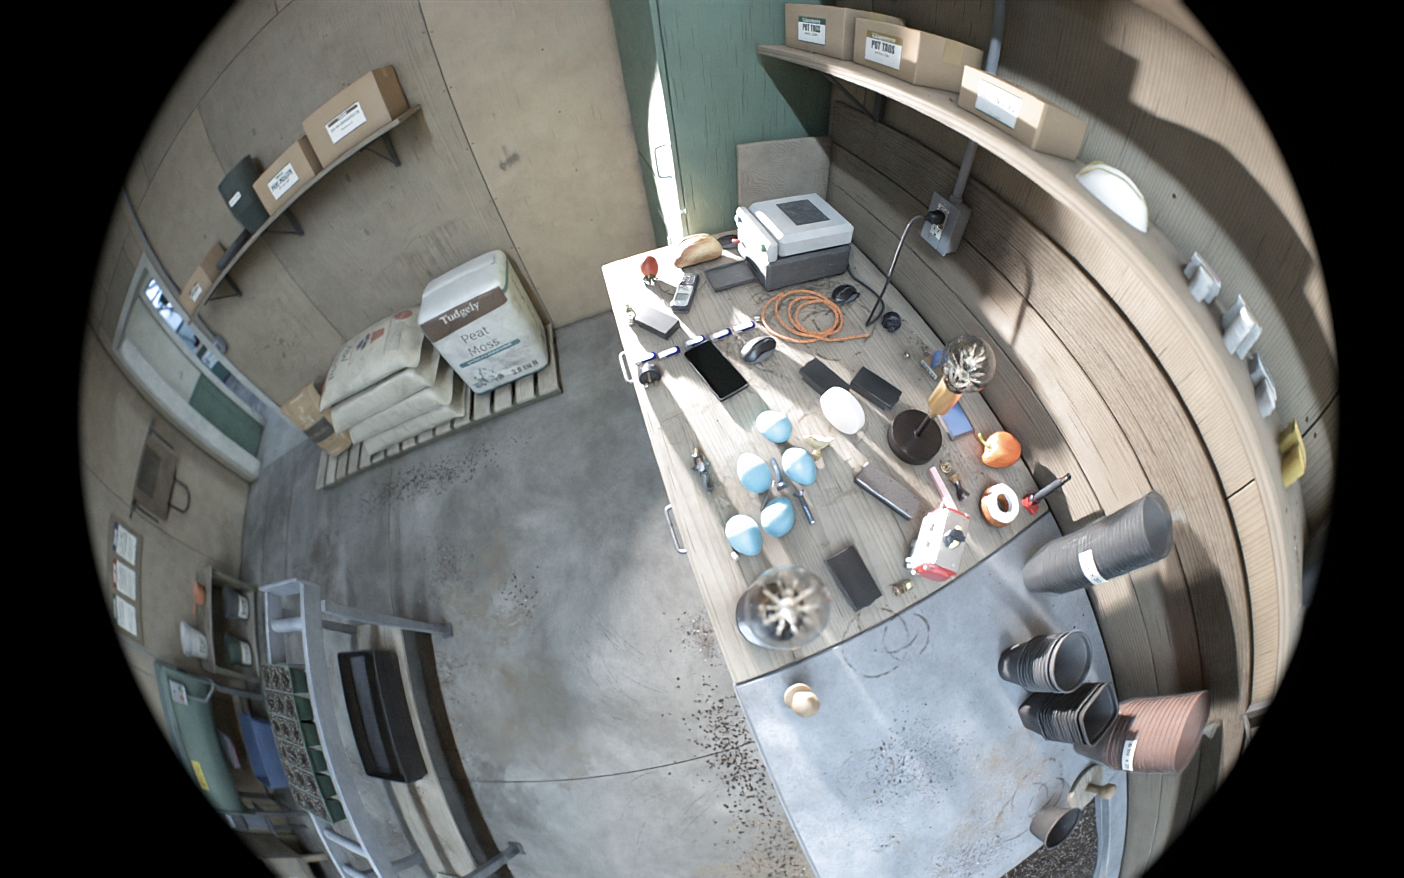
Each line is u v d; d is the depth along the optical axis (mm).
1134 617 377
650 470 1716
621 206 1725
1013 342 657
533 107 1157
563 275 1938
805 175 1057
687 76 750
